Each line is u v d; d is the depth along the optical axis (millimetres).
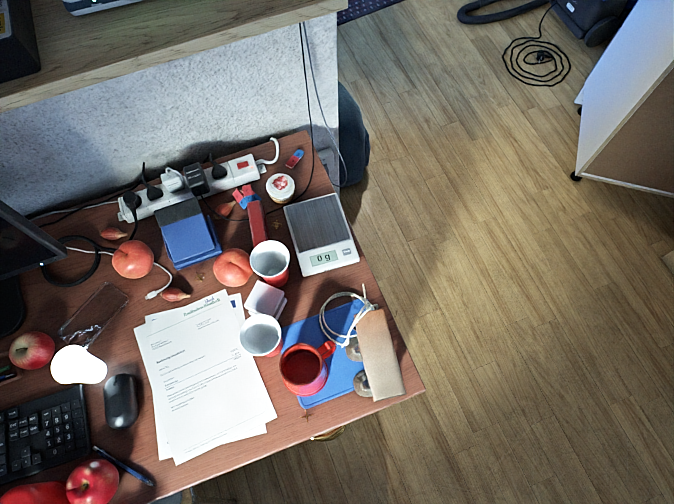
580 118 2066
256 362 943
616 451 1522
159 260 1040
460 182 1951
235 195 1091
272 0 548
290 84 1057
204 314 984
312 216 1044
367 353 791
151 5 551
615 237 1830
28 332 923
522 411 1582
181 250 983
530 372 1633
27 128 899
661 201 1888
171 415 904
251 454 874
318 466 1533
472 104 2115
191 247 986
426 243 1844
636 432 1544
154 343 962
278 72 1012
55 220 1090
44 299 1011
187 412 905
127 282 1021
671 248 1804
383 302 986
